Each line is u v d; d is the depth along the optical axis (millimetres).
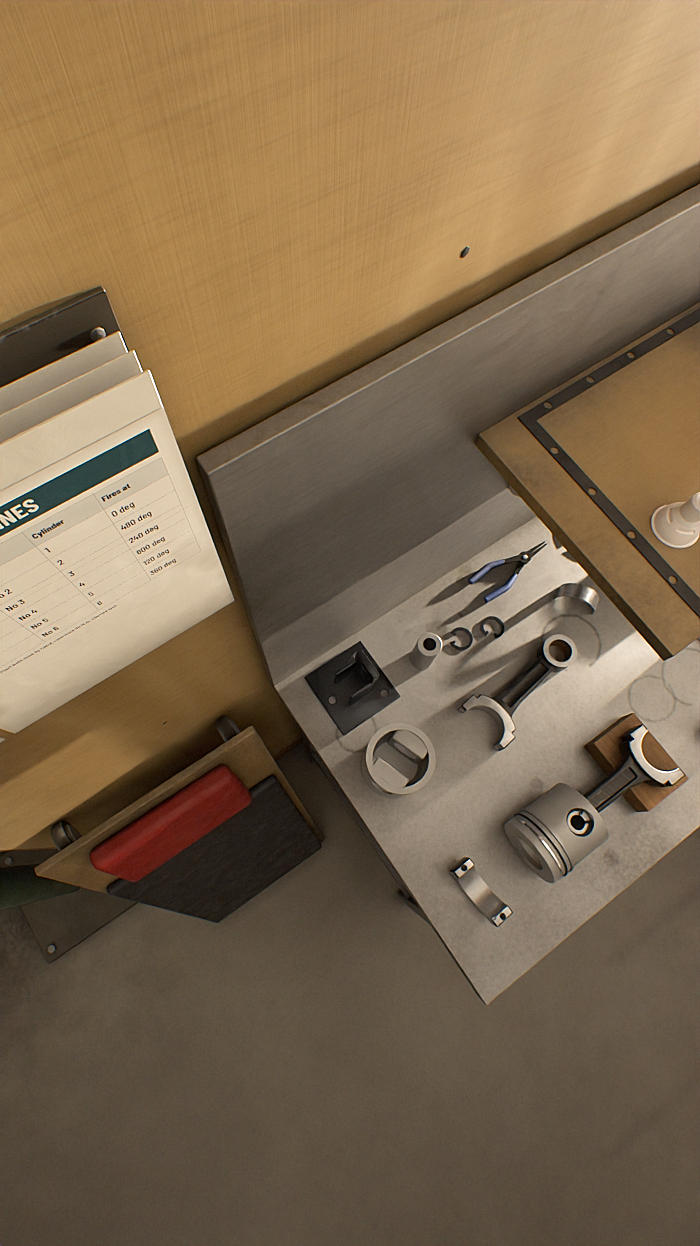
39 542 320
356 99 278
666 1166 1556
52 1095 1569
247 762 1052
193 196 270
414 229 367
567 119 367
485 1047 1628
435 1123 1572
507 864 924
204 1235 1488
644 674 1024
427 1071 1607
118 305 292
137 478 324
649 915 1741
